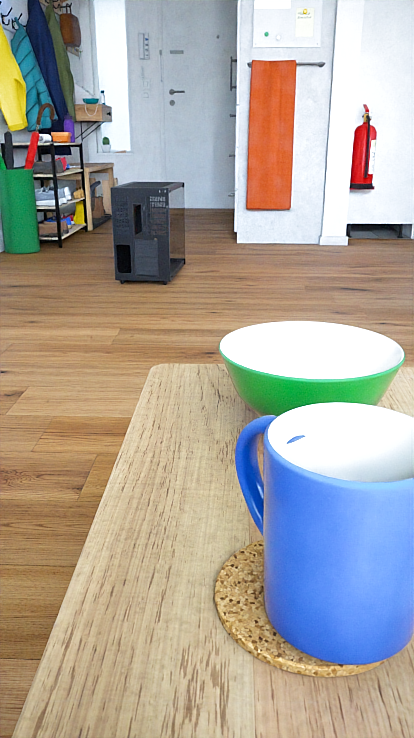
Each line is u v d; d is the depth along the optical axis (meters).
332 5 3.557
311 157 3.859
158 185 2.898
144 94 5.730
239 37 3.639
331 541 0.247
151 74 5.677
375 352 0.529
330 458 0.314
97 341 2.091
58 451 1.355
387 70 3.888
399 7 3.762
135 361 1.904
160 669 0.278
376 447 0.305
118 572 0.341
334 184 3.864
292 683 0.271
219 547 0.362
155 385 0.599
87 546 0.362
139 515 0.392
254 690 0.268
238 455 0.332
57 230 3.846
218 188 5.988
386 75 3.898
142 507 0.401
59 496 1.185
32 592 0.934
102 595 0.324
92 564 0.347
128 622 0.305
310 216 3.989
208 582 0.333
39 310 2.468
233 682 0.272
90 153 5.950
